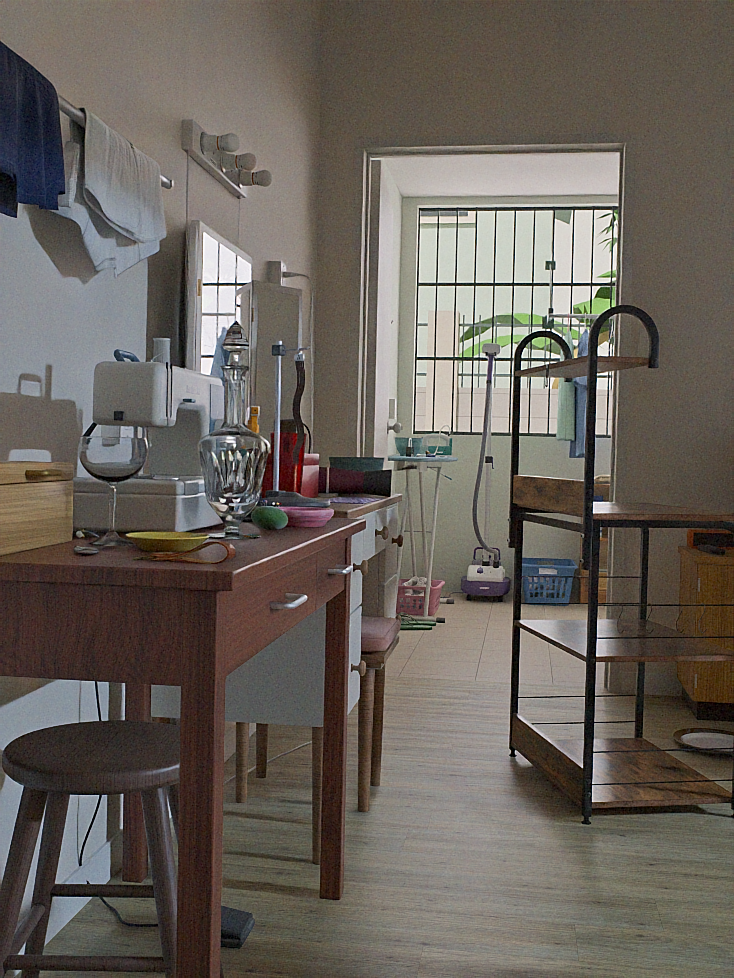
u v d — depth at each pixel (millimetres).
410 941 1965
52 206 1637
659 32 4003
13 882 1469
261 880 2228
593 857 2398
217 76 2834
